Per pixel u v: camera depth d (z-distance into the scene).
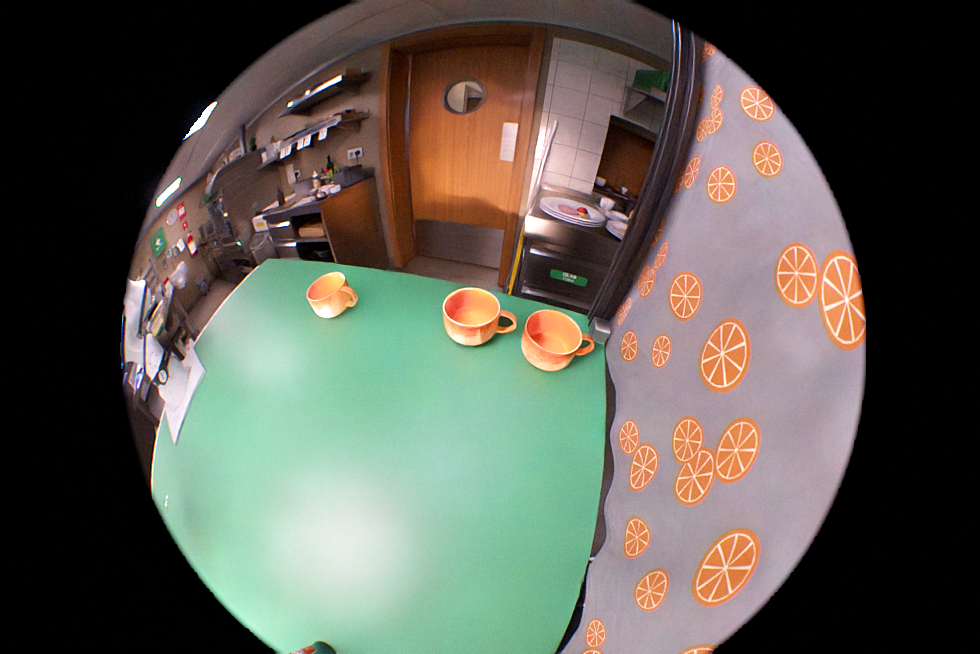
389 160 1.221
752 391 0.104
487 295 0.433
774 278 0.080
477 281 1.957
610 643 0.073
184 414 0.181
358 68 0.490
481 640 0.129
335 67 0.439
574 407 0.375
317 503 0.227
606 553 0.208
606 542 0.230
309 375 0.357
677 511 0.137
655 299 0.295
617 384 0.398
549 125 0.901
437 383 0.382
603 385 0.407
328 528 0.208
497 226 1.759
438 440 0.323
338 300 0.418
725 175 0.113
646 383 0.299
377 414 0.335
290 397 0.322
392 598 0.161
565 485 0.294
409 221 1.828
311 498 0.229
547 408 0.371
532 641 0.128
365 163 1.239
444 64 0.704
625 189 1.261
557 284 1.007
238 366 0.331
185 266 0.976
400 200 1.569
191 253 1.084
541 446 0.331
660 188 0.242
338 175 1.073
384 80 0.670
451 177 1.487
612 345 0.429
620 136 1.081
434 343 0.432
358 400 0.345
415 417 0.341
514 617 0.161
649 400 0.266
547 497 0.282
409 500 0.263
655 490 0.185
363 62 0.488
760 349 0.099
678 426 0.195
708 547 0.078
